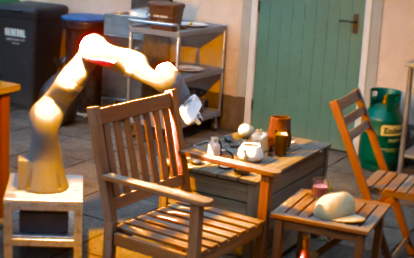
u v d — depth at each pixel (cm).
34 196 431.8
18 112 759.4
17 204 426.2
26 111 764.9
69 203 429.2
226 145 473.1
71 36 748.8
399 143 641.5
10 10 753.2
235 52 725.2
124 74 433.3
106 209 374.8
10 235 429.1
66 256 449.3
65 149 651.7
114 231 376.4
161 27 672.0
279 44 705.3
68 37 753.7
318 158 479.6
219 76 736.1
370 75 671.8
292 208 407.5
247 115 728.1
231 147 469.5
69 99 436.8
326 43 685.7
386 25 659.4
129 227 379.0
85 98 759.8
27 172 439.9
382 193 439.5
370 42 667.2
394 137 636.0
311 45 692.1
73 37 748.0
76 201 429.4
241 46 720.9
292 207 409.0
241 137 492.2
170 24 650.5
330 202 393.3
